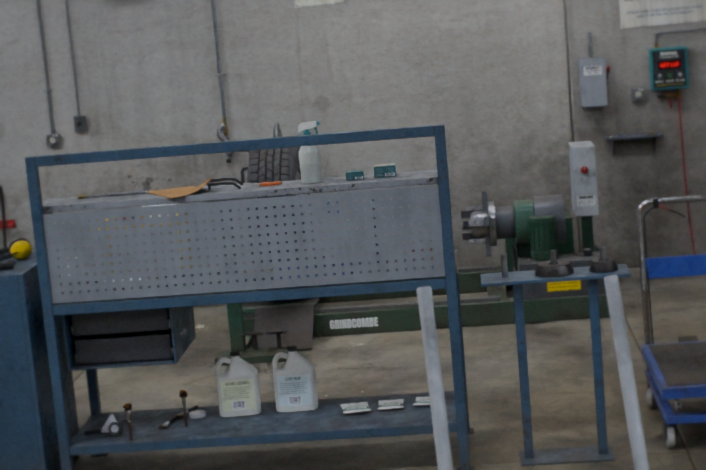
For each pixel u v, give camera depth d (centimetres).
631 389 396.3
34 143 1098.0
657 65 1048.8
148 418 719.2
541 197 958.8
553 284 940.4
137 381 882.0
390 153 1081.2
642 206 746.1
